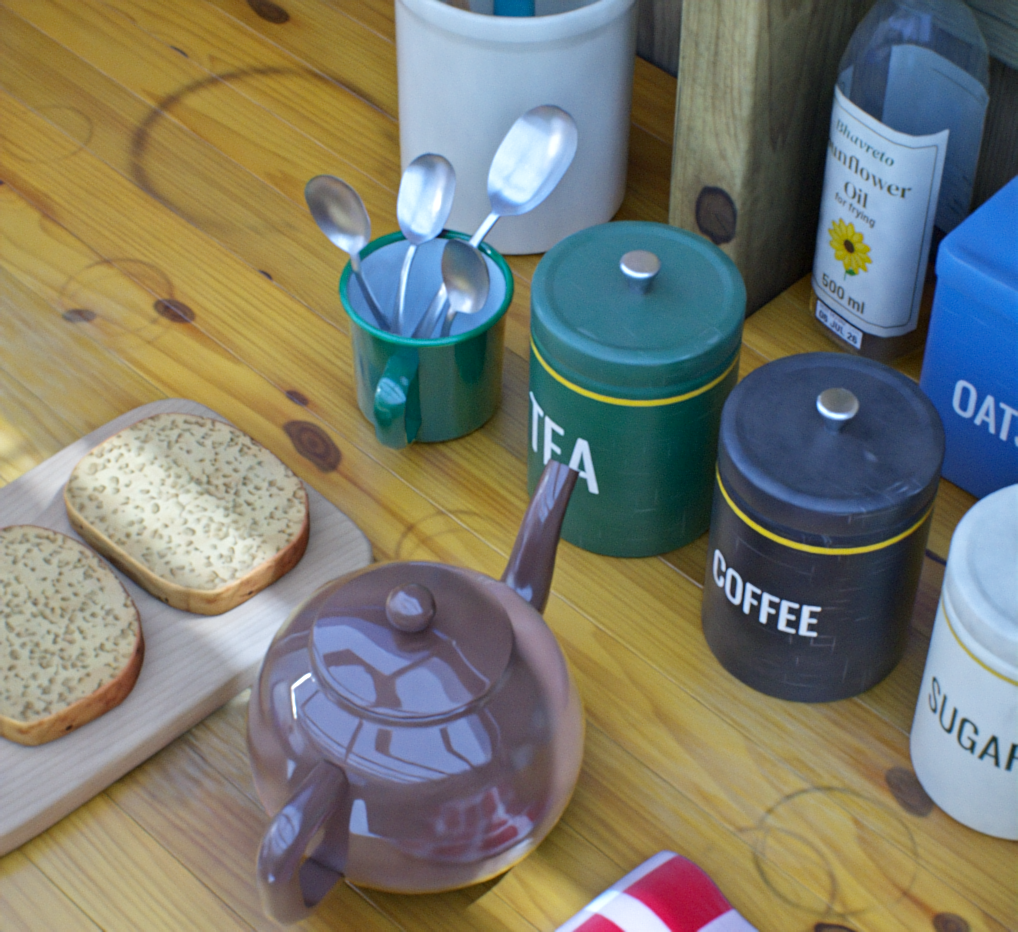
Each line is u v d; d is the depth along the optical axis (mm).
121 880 1038
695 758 1089
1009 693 992
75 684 1068
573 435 1124
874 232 1201
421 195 1221
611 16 1225
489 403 1223
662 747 1094
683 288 1112
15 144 1387
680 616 1147
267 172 1370
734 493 1049
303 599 1129
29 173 1368
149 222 1339
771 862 1050
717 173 1223
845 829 1063
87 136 1392
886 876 1046
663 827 1063
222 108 1411
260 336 1276
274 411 1238
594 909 1018
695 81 1197
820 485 1028
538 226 1307
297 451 1219
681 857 1036
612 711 1107
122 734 1072
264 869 951
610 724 1102
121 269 1312
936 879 1044
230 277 1308
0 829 1034
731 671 1120
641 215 1349
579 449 1127
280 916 970
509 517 1190
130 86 1425
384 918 1027
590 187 1305
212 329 1280
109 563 1142
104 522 1136
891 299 1225
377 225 1339
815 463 1036
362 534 1158
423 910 1031
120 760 1066
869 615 1072
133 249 1323
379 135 1395
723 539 1075
